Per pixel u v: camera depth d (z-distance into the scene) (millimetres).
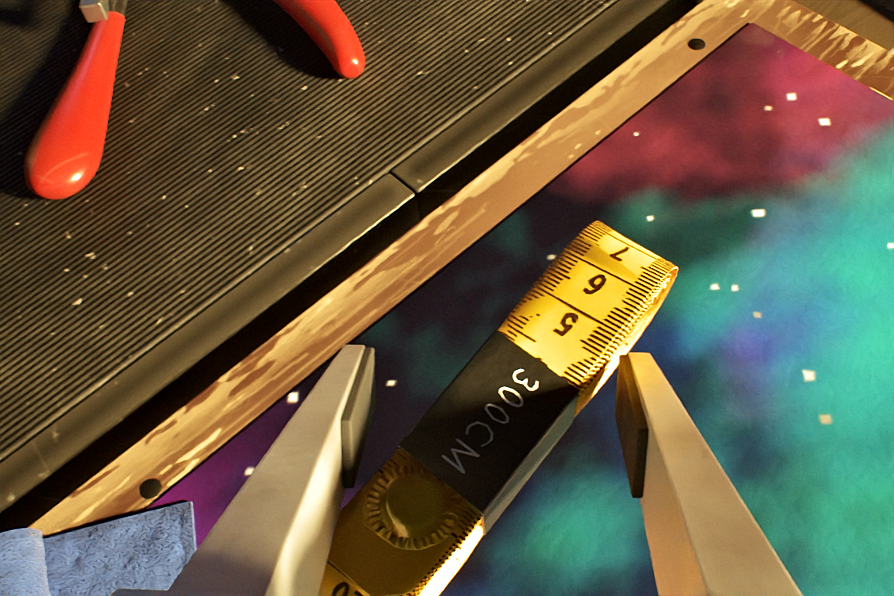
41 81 556
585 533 369
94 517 393
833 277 422
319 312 438
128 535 384
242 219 485
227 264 470
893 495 366
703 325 414
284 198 490
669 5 551
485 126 506
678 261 434
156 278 470
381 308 436
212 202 493
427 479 183
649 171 464
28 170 493
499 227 454
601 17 543
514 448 187
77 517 393
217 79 544
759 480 374
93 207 499
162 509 388
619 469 382
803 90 484
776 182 453
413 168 494
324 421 169
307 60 545
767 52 500
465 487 184
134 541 382
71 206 501
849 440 380
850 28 1368
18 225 497
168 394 442
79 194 505
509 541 370
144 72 552
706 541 134
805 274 424
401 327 428
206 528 384
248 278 465
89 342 453
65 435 427
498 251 446
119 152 519
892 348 400
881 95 477
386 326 429
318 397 179
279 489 146
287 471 151
